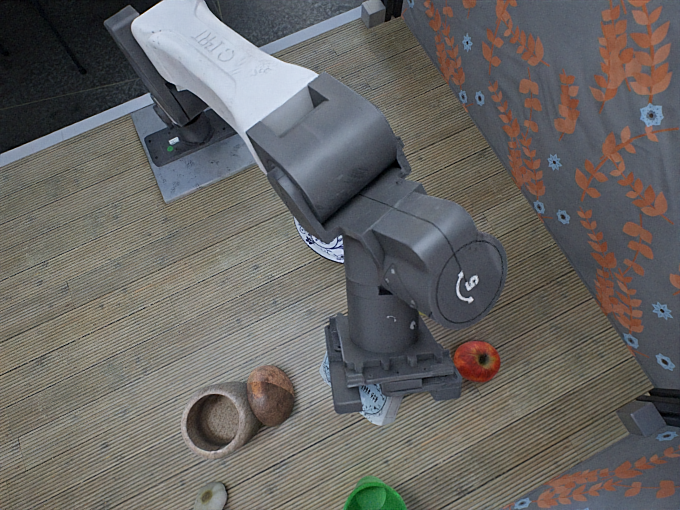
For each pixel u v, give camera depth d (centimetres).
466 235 19.7
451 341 64.4
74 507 59.2
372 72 79.2
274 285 67.7
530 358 63.3
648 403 57.9
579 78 49.5
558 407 61.2
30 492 59.9
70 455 61.2
